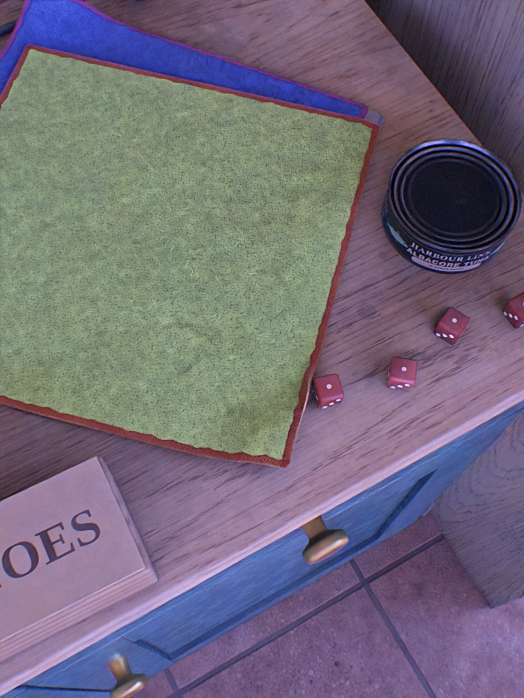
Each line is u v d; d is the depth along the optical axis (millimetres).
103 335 485
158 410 467
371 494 640
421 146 520
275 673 1114
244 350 483
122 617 429
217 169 536
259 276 504
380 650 1129
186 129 549
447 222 499
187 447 462
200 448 460
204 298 497
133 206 523
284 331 491
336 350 495
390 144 560
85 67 569
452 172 515
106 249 509
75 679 661
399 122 568
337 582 1166
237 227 518
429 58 663
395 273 518
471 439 667
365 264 520
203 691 1102
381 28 603
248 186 531
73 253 508
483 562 1094
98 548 395
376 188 544
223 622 1004
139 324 489
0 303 492
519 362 494
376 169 551
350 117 556
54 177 531
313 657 1124
